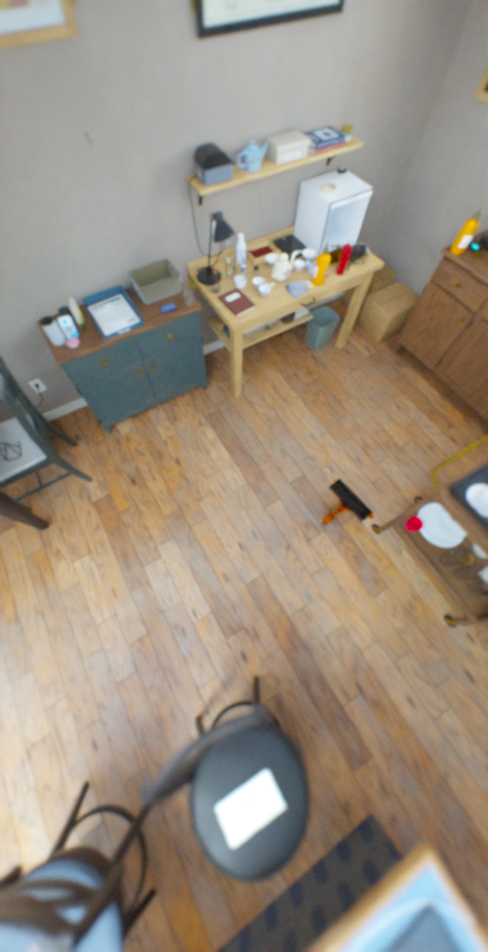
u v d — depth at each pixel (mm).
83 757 1653
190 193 1800
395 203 2617
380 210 2595
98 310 1934
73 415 2574
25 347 2009
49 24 1140
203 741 894
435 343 2435
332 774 1621
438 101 2091
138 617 1935
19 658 1845
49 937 739
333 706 1743
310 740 1680
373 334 2908
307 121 1815
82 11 1161
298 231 2269
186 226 1929
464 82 1944
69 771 1629
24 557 2091
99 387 2061
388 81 1866
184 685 1786
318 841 1517
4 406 2260
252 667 1822
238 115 1633
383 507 2232
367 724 1708
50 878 979
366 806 1569
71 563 2074
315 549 2108
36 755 1657
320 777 1616
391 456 2404
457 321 2219
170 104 1472
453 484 1506
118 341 1853
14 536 2151
